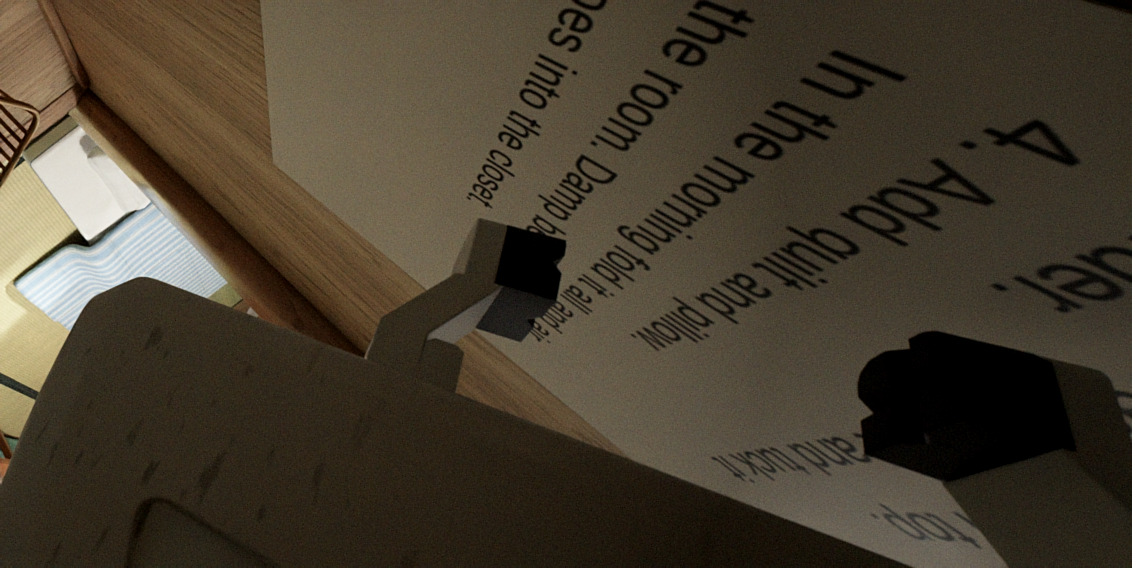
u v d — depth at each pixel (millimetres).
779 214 114
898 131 91
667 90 117
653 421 190
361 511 87
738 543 75
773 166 109
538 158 157
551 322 202
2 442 3229
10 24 534
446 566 81
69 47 568
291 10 210
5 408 3217
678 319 153
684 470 193
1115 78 71
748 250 124
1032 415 82
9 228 2101
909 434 92
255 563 89
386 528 85
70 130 1803
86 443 104
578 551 78
